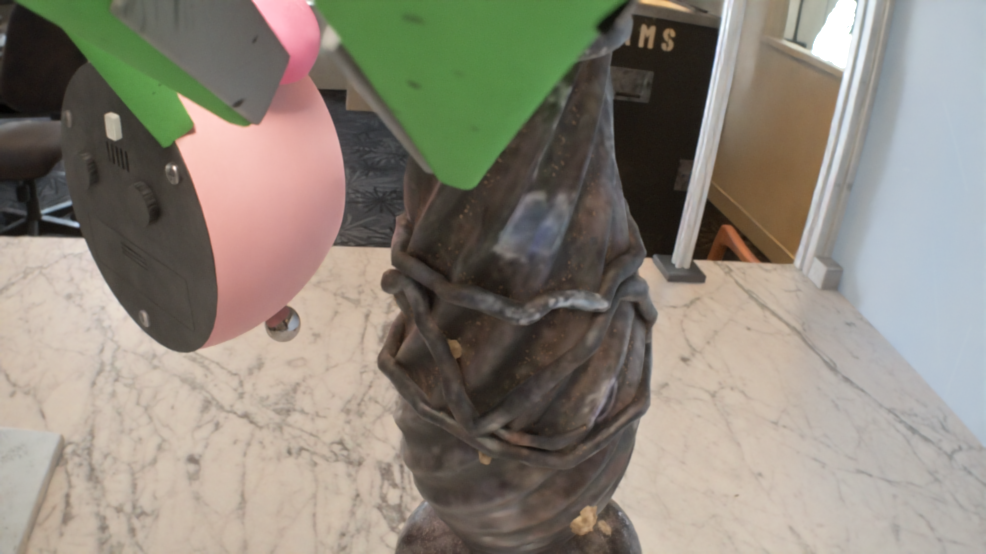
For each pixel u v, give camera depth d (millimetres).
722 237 1776
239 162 157
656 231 2315
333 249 932
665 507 585
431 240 89
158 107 139
